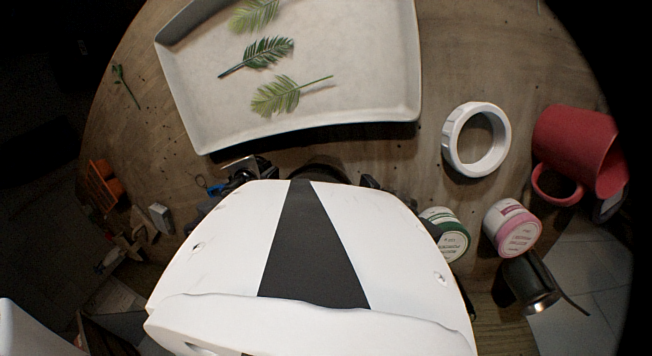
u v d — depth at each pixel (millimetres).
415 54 76
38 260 544
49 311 571
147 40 123
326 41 106
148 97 197
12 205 362
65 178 700
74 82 480
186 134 237
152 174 332
